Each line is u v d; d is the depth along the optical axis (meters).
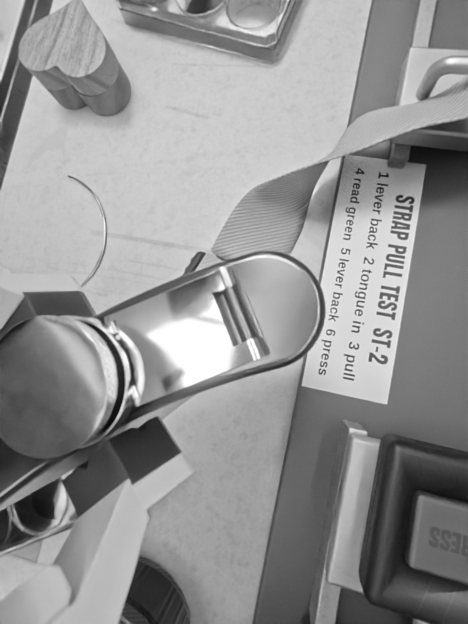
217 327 0.064
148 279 0.259
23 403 0.059
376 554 0.154
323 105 0.258
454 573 0.145
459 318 0.217
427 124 0.174
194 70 0.275
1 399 0.060
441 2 0.243
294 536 0.213
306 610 0.208
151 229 0.263
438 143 0.213
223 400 0.241
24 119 0.290
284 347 0.066
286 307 0.067
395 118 0.194
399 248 0.226
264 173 0.257
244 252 0.245
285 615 0.209
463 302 0.217
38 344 0.060
